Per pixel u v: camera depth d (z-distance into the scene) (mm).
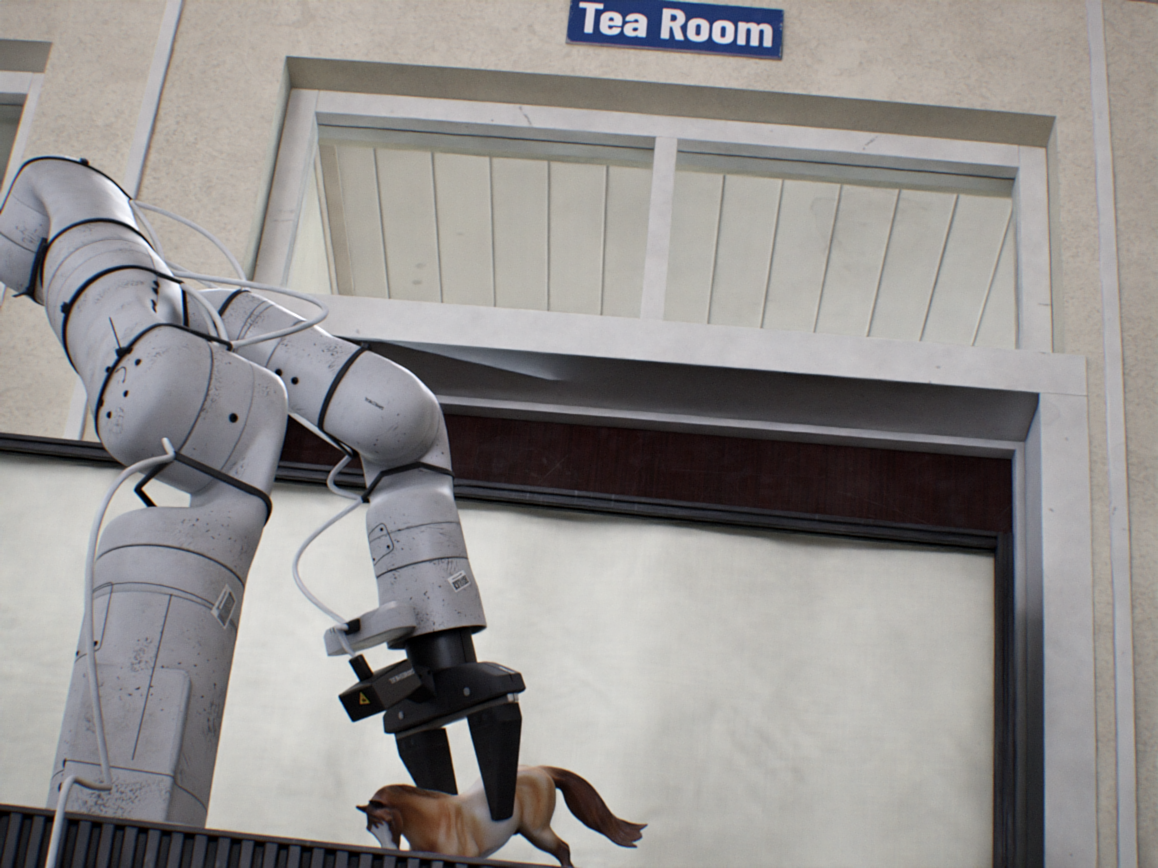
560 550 2686
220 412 1381
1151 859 2562
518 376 2958
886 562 2692
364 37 3159
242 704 2564
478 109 3185
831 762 2566
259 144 3062
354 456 1726
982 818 2527
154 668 1286
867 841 2512
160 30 3146
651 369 2916
